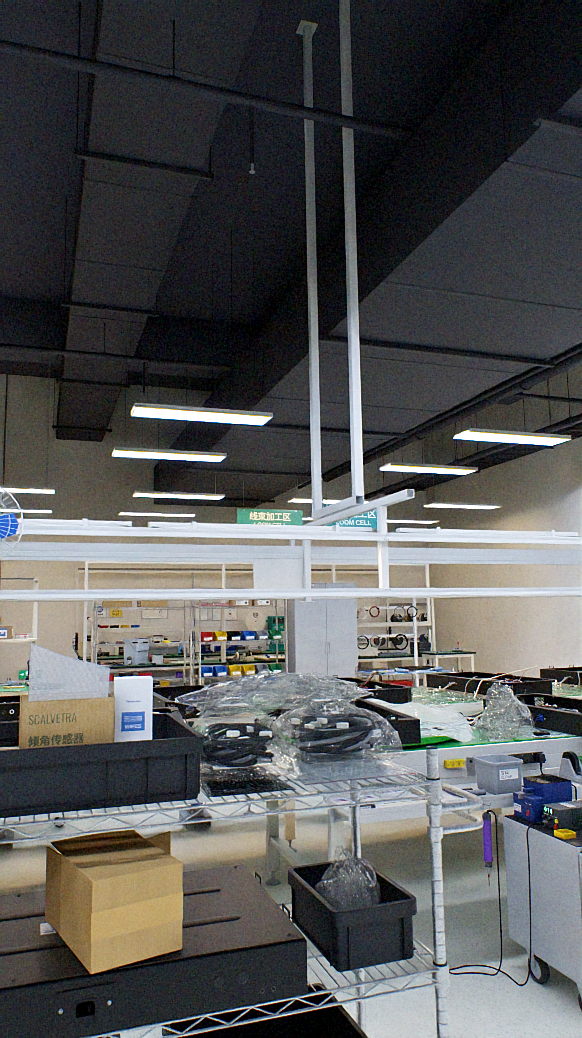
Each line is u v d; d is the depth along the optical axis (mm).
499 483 12191
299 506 13617
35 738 1401
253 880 1743
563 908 2583
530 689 5009
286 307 5996
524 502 11548
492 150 3261
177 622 12625
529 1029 2460
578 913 2512
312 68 5366
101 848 1495
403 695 4701
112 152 4745
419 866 4050
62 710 1424
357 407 4108
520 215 3603
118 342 8038
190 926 1489
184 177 5028
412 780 1688
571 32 2784
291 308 5873
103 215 5488
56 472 12289
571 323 4975
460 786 3170
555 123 2864
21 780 1350
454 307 4682
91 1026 1294
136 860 1418
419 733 3079
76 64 3484
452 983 2772
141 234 5770
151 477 12794
